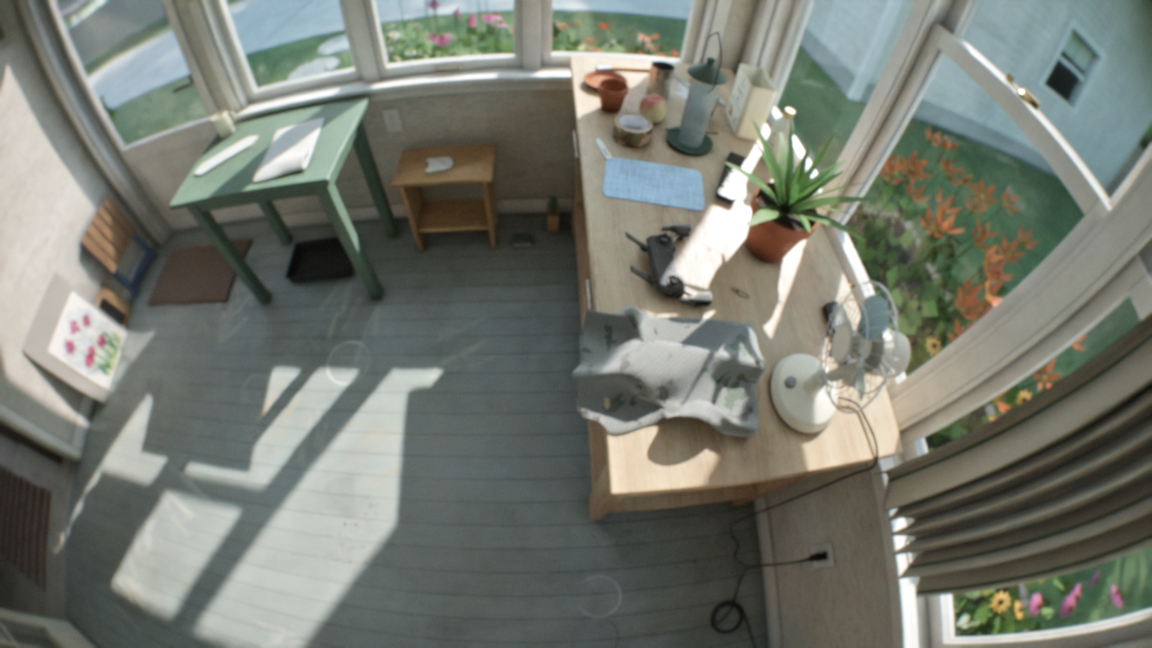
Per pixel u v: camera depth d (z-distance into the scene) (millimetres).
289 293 1851
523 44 1406
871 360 599
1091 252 317
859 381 582
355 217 2072
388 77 1480
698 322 840
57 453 1115
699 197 1023
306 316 1791
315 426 1537
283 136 1323
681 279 848
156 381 1553
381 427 1559
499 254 2003
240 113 1404
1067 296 372
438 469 1493
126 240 1668
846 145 940
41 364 1046
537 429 1592
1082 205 331
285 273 1911
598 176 1046
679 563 1351
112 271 1567
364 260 1638
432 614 1221
